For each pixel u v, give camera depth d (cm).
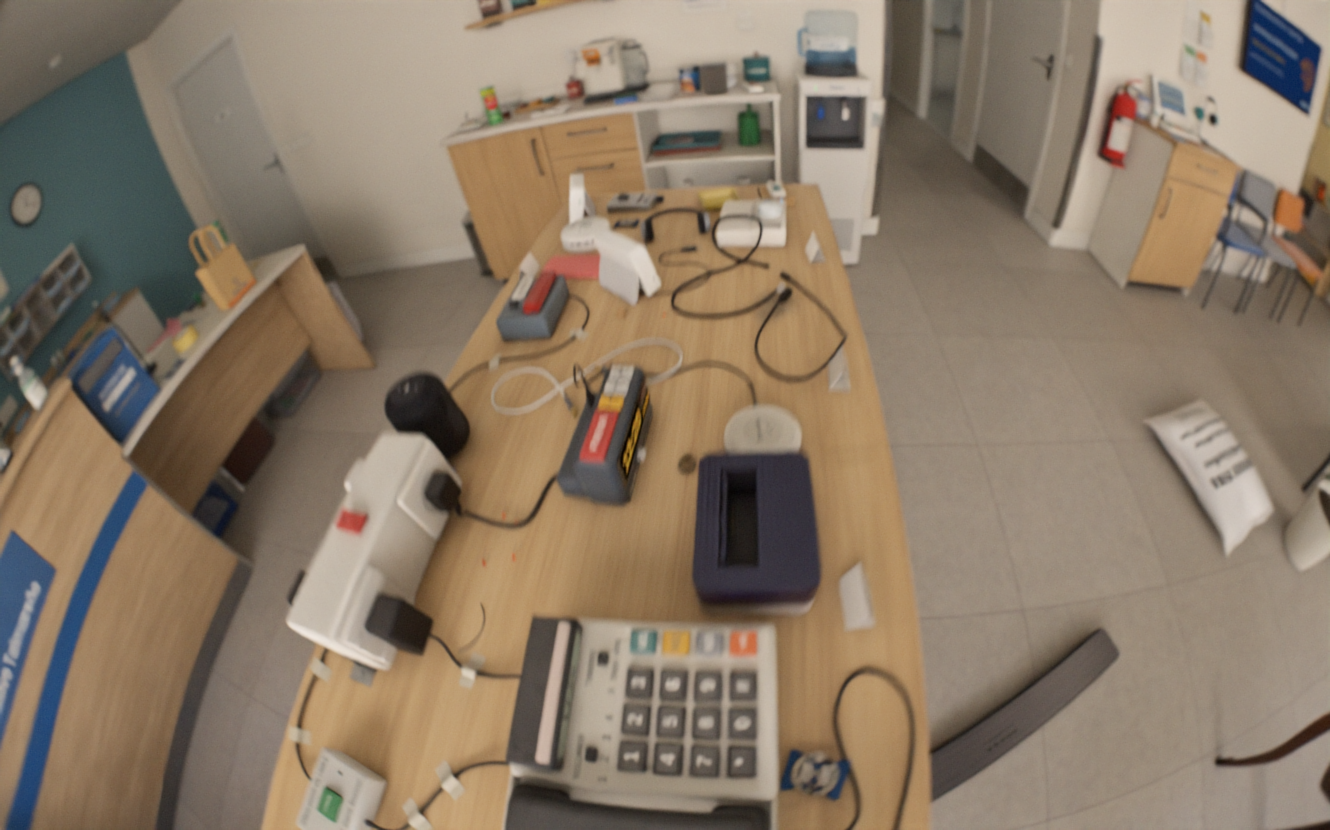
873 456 53.1
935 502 136.1
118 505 84.1
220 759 86.1
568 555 49.0
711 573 39.2
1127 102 149.6
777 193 99.6
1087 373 162.4
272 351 184.5
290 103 209.3
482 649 42.1
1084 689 83.1
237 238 286.7
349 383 215.4
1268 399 130.2
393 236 283.3
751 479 47.4
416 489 47.0
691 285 81.7
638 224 101.5
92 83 111.2
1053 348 174.9
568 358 71.8
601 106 176.9
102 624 67.4
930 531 129.8
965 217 261.3
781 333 70.1
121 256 185.7
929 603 115.0
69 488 65.1
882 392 170.2
